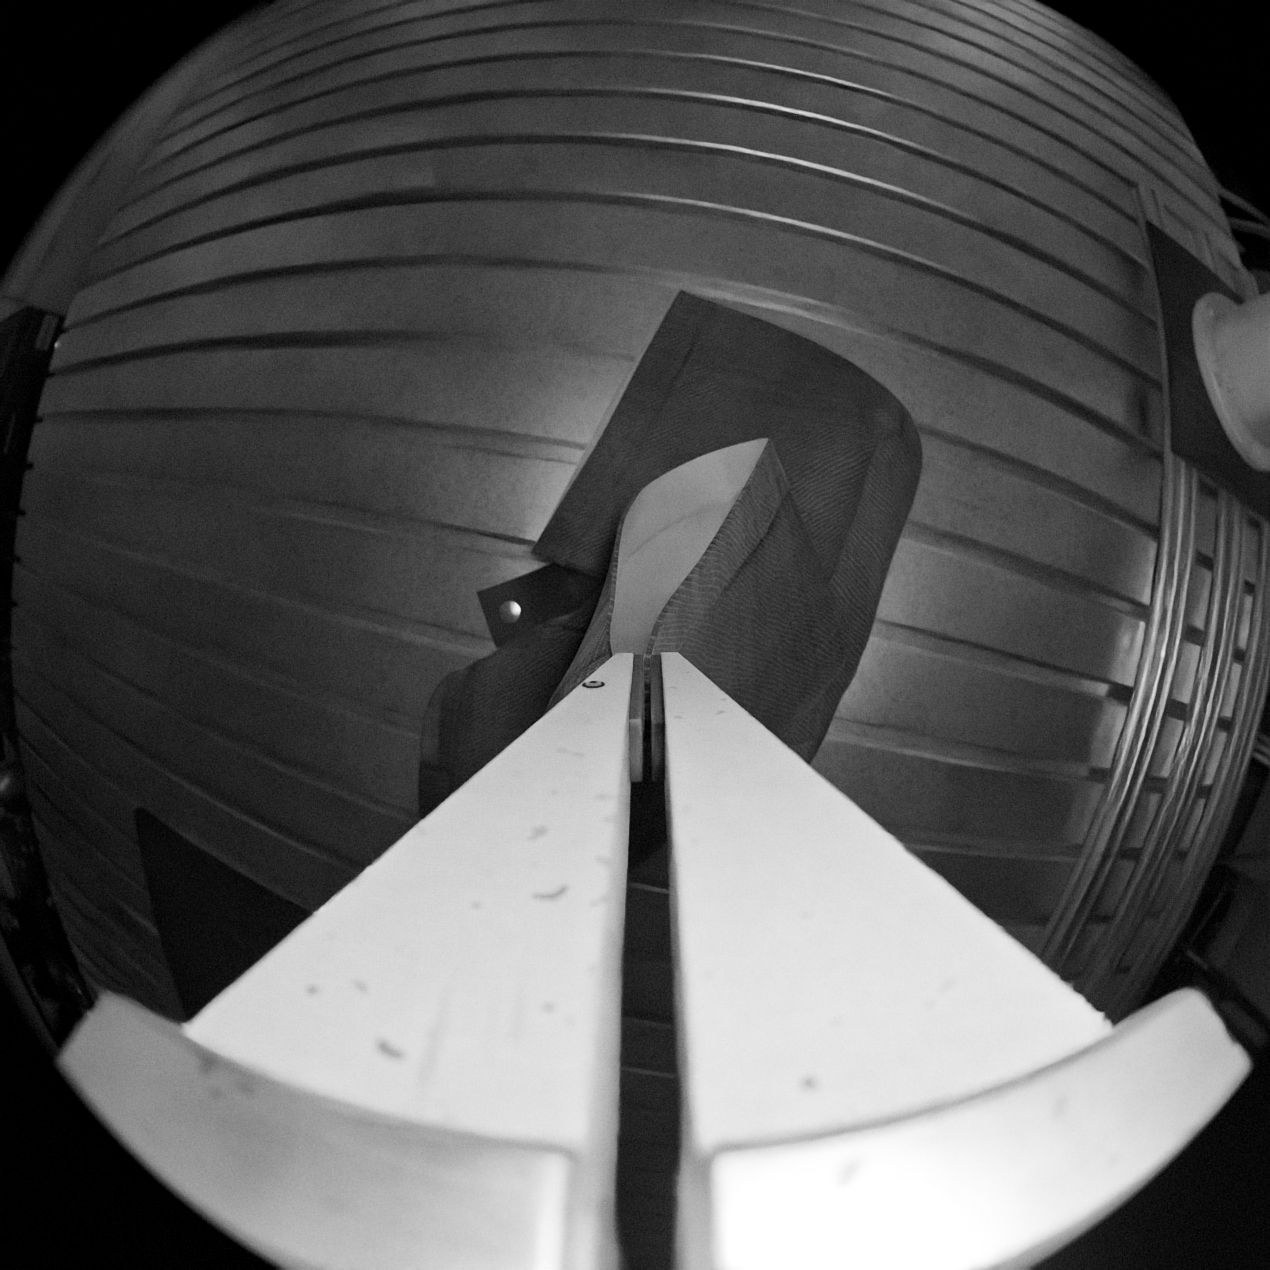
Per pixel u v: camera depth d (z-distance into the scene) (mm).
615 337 252
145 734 293
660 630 117
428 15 231
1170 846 237
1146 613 255
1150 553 241
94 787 306
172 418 283
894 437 230
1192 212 203
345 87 245
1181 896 242
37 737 312
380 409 262
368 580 270
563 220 247
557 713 81
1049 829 259
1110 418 236
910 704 258
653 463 245
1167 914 249
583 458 254
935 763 260
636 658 114
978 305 237
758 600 178
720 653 162
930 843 269
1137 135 200
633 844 200
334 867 287
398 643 271
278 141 256
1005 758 269
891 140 231
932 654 256
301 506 281
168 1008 330
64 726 304
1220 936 1042
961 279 239
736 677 179
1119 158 208
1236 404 189
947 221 232
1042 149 217
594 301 251
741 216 246
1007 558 260
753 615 176
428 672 272
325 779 291
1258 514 209
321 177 250
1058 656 251
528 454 271
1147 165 204
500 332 255
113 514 281
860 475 217
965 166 227
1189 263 191
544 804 55
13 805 397
